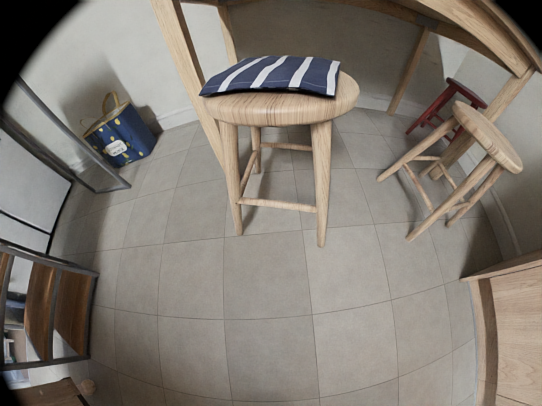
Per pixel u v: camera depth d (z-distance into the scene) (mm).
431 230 581
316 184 330
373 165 705
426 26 278
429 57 468
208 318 489
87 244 598
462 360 373
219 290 522
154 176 729
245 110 167
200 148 780
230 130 241
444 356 395
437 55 434
